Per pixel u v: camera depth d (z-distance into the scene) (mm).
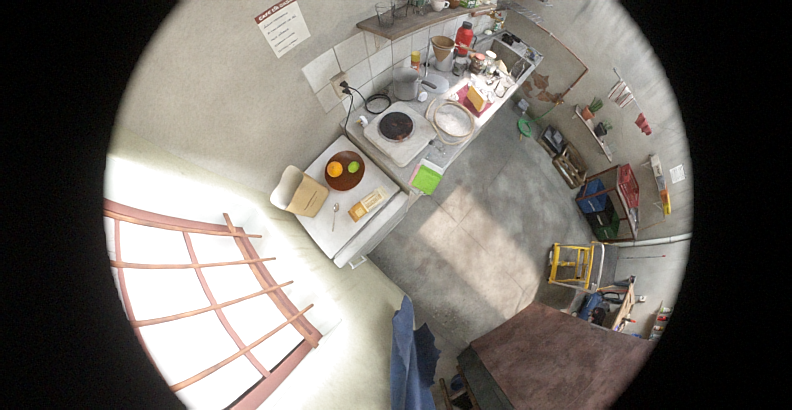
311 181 688
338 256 835
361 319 635
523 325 1225
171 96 147
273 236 598
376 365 425
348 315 592
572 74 973
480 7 523
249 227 597
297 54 429
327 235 848
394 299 1181
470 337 1455
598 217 1417
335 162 843
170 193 217
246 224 600
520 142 1833
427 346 642
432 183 828
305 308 490
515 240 1632
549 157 1799
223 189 464
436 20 482
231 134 437
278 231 661
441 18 484
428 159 857
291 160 819
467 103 918
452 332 1476
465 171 1771
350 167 858
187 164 309
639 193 818
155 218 169
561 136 1552
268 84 434
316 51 474
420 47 846
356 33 519
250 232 593
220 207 434
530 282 1538
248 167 605
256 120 497
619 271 1158
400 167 851
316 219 863
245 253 445
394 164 854
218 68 240
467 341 1446
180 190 251
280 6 234
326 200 880
